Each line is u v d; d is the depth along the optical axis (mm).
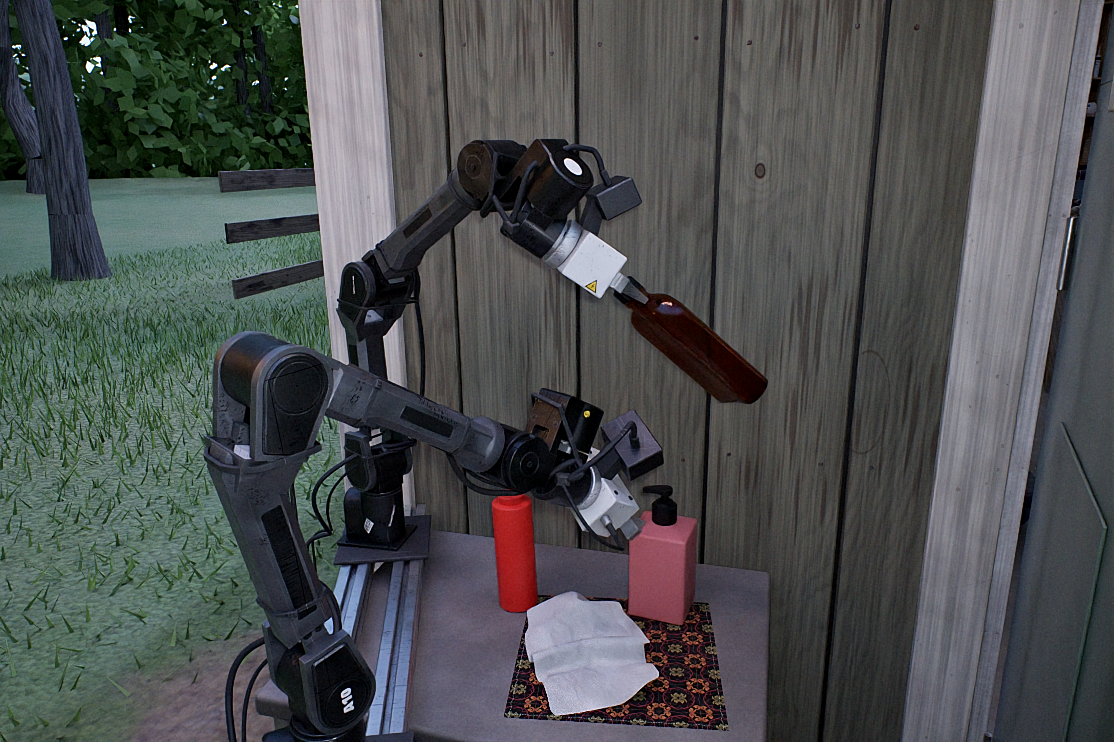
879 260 1049
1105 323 748
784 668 1249
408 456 1179
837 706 1241
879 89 1012
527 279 1196
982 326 1016
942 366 1062
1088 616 676
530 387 1243
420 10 1133
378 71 1154
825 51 1001
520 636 1029
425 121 1175
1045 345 1009
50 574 2283
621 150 1106
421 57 1151
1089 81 921
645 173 1105
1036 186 958
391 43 1158
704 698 905
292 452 584
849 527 1158
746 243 1092
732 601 1101
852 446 1125
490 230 1192
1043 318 1002
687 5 1032
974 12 945
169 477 2895
